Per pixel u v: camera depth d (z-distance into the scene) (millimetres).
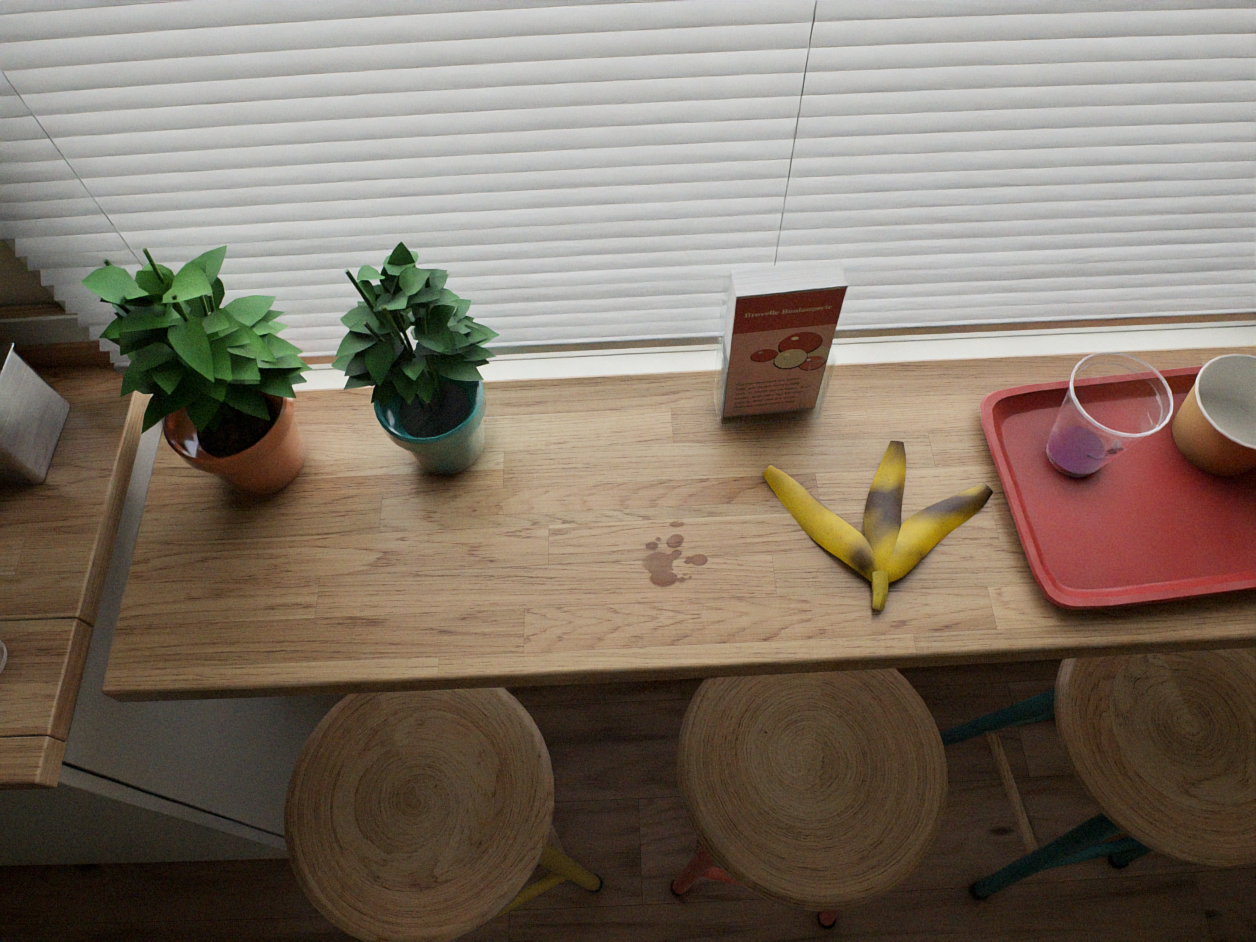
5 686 901
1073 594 892
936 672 1791
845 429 1001
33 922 1612
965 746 1722
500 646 894
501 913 1422
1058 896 1592
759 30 693
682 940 1578
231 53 676
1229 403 990
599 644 892
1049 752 1711
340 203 831
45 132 727
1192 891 1588
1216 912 1571
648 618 903
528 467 988
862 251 908
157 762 1092
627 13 674
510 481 981
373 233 852
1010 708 1398
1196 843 1053
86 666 962
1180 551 919
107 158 774
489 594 920
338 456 1001
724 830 1078
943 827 1654
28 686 900
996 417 992
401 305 800
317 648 897
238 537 957
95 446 1033
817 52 713
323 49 694
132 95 714
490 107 733
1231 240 906
